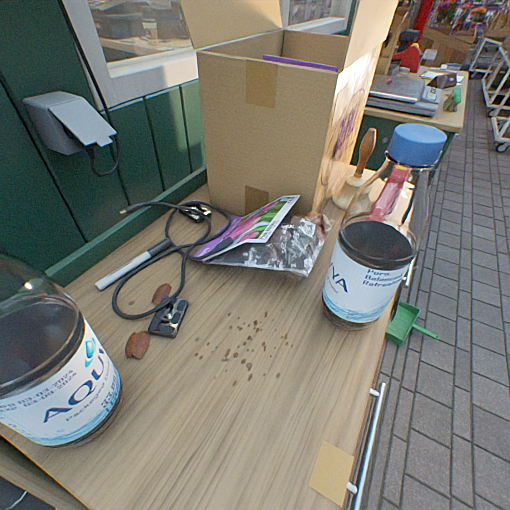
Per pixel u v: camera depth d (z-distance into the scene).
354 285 0.338
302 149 0.447
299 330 0.411
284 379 0.360
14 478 0.340
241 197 0.560
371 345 0.399
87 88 0.529
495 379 1.322
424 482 1.040
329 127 0.416
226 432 0.315
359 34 0.368
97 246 0.471
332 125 0.425
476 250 1.963
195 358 0.374
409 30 1.792
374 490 1.015
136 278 0.465
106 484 0.280
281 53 0.660
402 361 1.362
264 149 0.475
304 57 0.647
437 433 1.152
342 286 0.352
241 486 0.283
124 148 0.642
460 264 1.860
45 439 0.258
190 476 0.287
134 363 0.365
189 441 0.308
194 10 0.416
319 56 0.634
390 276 0.317
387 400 1.234
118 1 1.822
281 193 0.515
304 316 0.428
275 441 0.311
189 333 0.400
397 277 0.323
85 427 0.272
